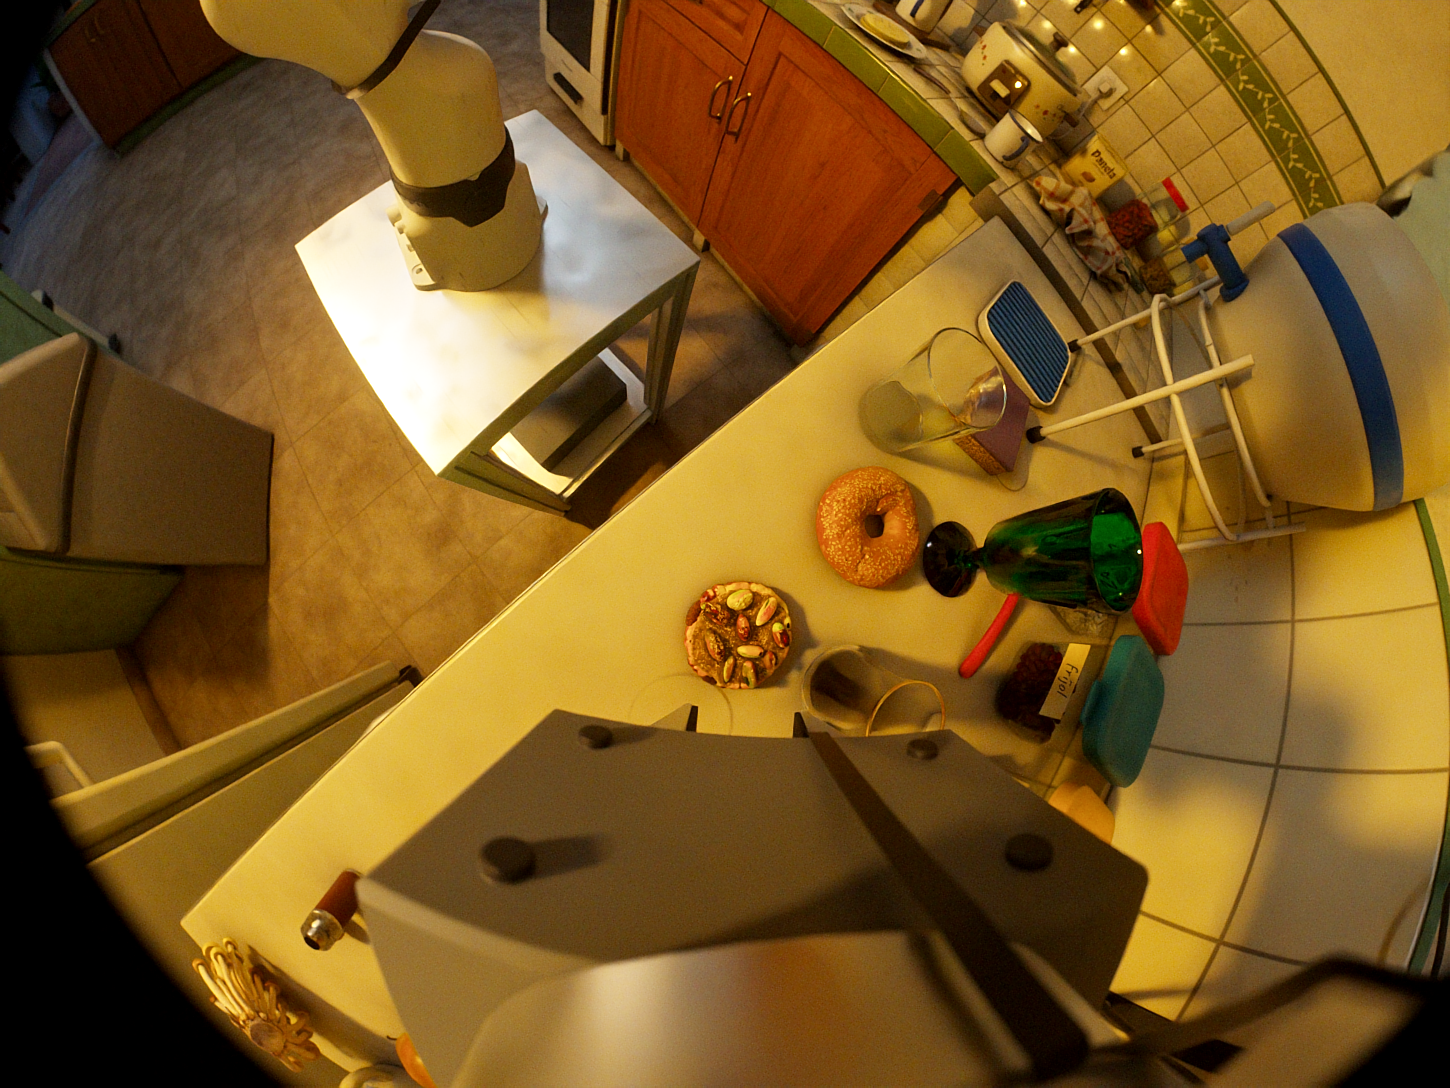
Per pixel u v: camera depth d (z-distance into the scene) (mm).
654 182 1313
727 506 254
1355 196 385
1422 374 96
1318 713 139
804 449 290
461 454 307
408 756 122
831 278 977
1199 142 608
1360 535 195
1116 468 485
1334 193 423
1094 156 706
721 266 1352
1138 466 523
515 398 341
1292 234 194
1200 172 646
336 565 600
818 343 1205
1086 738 195
